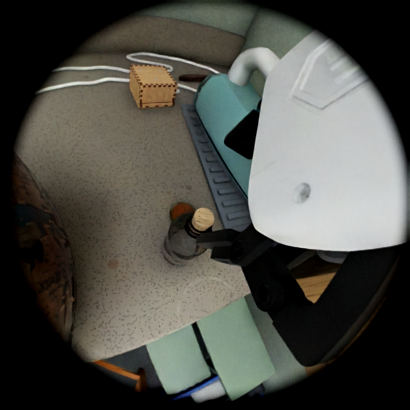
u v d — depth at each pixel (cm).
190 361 65.9
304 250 7.4
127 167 23.6
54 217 9.1
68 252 9.3
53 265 7.1
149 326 16.3
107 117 26.3
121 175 22.8
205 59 45.6
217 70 46.4
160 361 62.6
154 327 16.4
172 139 28.6
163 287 18.5
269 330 59.7
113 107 27.7
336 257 6.6
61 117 23.5
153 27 33.9
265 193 5.5
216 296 19.9
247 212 25.9
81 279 16.1
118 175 22.6
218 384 72.5
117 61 34.2
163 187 24.0
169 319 17.2
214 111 27.1
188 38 39.0
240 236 8.1
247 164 24.5
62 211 18.3
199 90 29.8
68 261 8.9
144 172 24.1
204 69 44.2
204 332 52.1
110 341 14.6
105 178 21.8
